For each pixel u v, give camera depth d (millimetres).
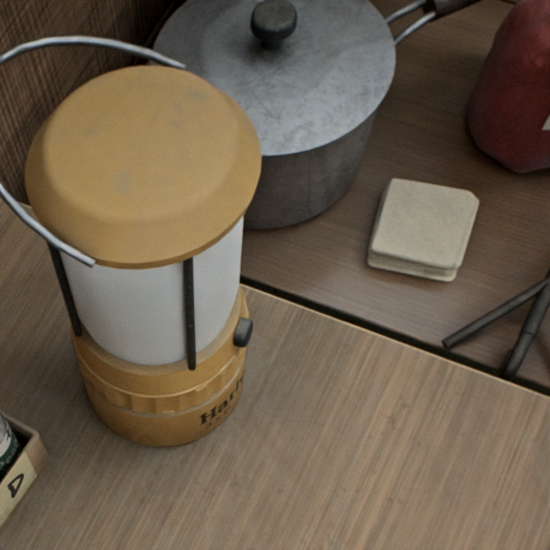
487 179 614
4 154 692
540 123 557
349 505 477
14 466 463
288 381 509
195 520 485
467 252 595
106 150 319
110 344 406
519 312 573
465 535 462
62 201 320
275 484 487
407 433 488
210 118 321
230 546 477
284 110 533
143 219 311
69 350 537
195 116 322
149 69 335
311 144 530
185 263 330
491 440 480
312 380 508
